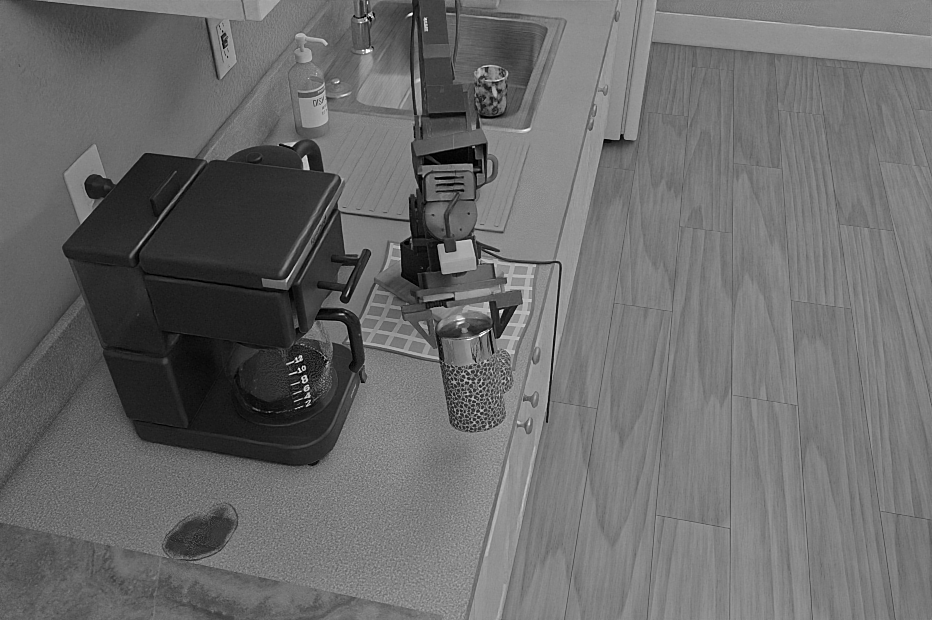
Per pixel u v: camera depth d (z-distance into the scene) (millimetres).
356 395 1261
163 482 1149
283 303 968
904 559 2103
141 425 1167
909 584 2054
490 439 1201
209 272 953
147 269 970
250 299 968
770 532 2159
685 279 2869
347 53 2051
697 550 2122
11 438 1144
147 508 1119
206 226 994
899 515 2195
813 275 2883
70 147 1206
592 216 3126
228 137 1617
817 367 2574
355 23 2001
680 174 3323
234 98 1661
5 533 1089
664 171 3338
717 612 2002
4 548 1073
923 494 2241
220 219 1004
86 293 1273
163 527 1098
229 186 1053
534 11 2227
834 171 3337
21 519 1107
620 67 3236
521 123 1815
